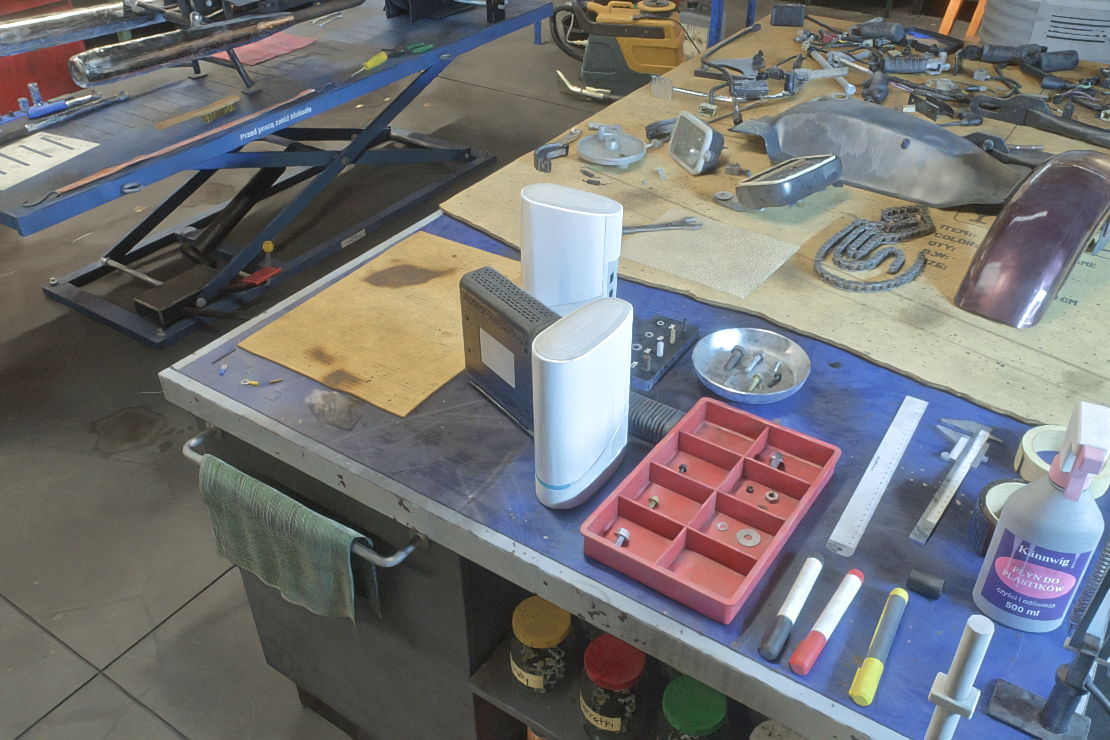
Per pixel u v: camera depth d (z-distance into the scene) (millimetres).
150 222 2986
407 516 1082
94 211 3290
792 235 1547
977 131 1740
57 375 2501
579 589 961
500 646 1269
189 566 1951
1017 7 2570
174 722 1656
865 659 873
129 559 1968
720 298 1390
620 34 3980
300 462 1164
